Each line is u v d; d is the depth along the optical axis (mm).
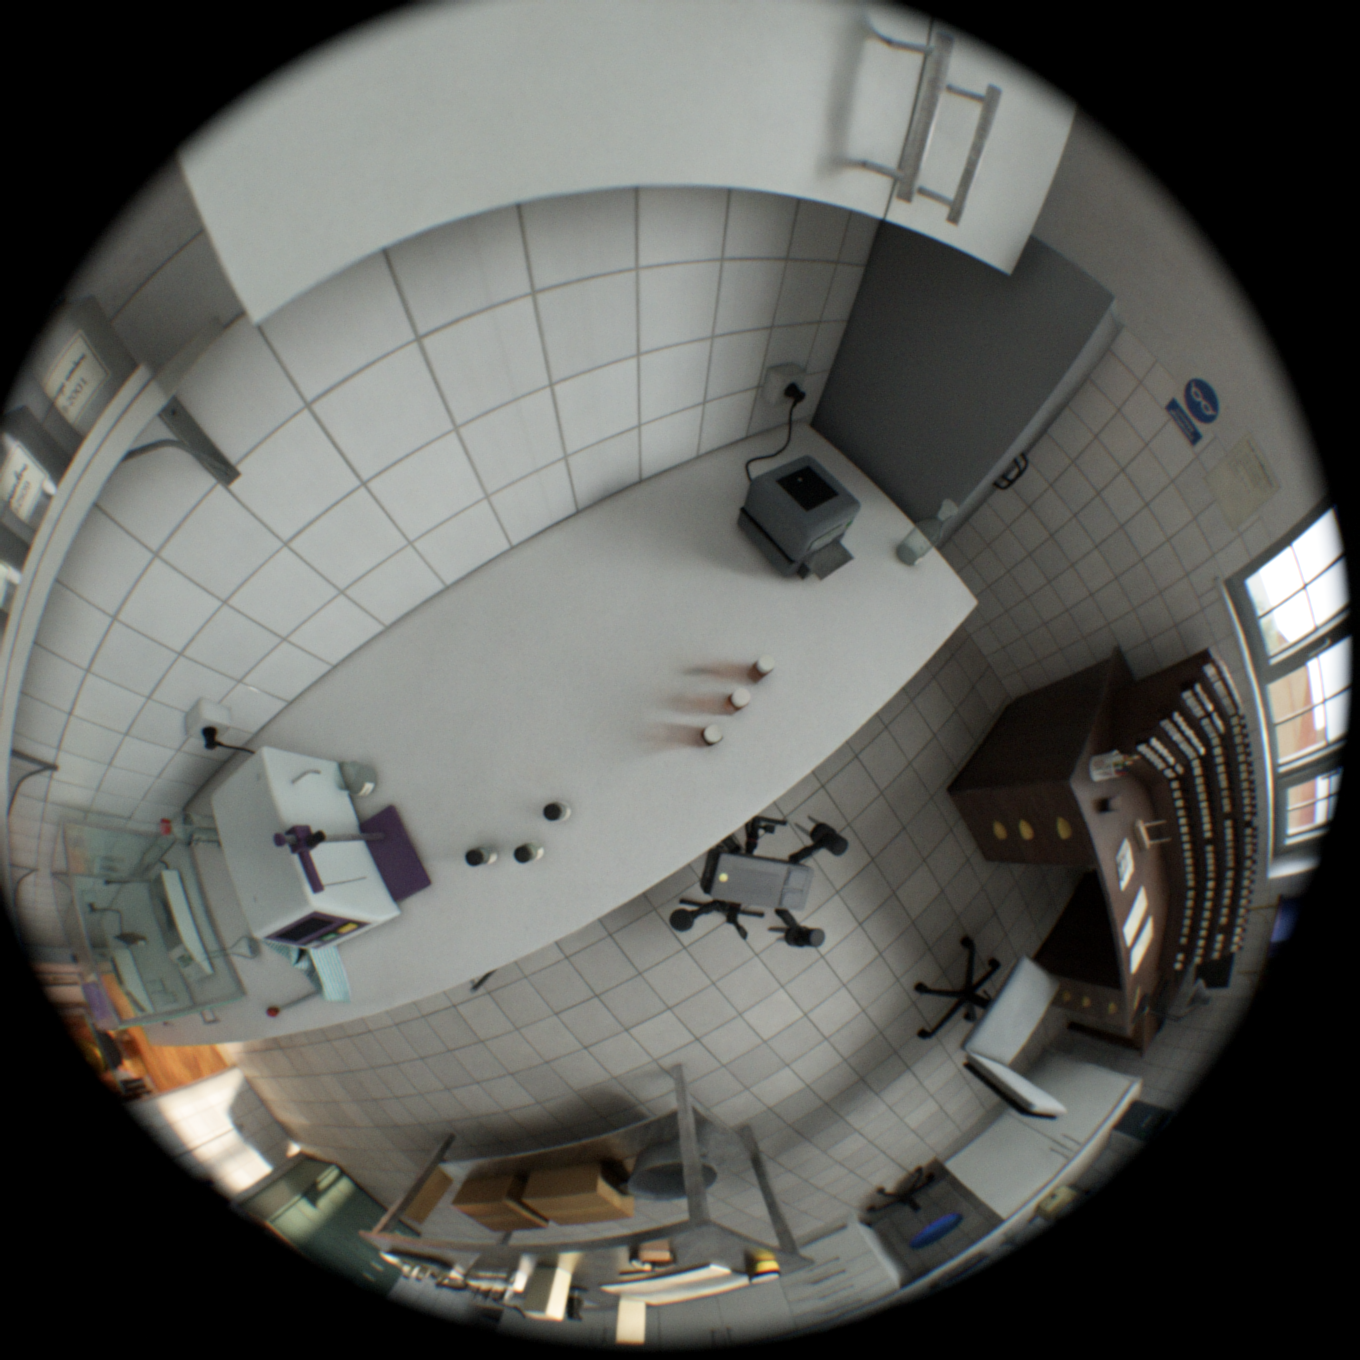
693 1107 782
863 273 495
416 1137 701
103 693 201
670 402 635
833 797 1421
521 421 505
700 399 664
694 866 1336
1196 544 387
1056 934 1019
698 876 1324
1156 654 679
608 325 434
